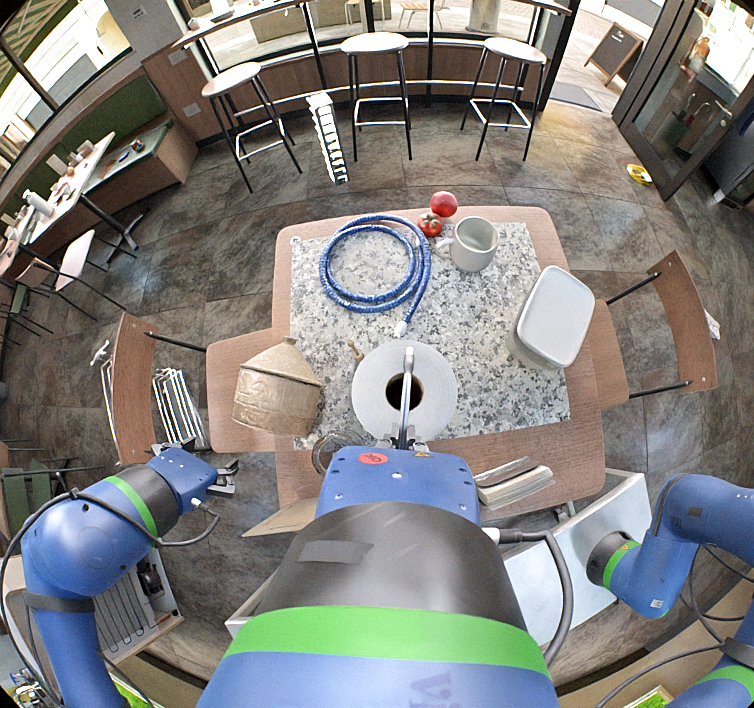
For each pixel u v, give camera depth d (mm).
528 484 424
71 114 892
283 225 1562
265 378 437
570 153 1591
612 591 390
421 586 62
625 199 1485
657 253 1383
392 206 1537
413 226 610
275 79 1428
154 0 454
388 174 1595
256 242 1552
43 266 845
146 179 1560
